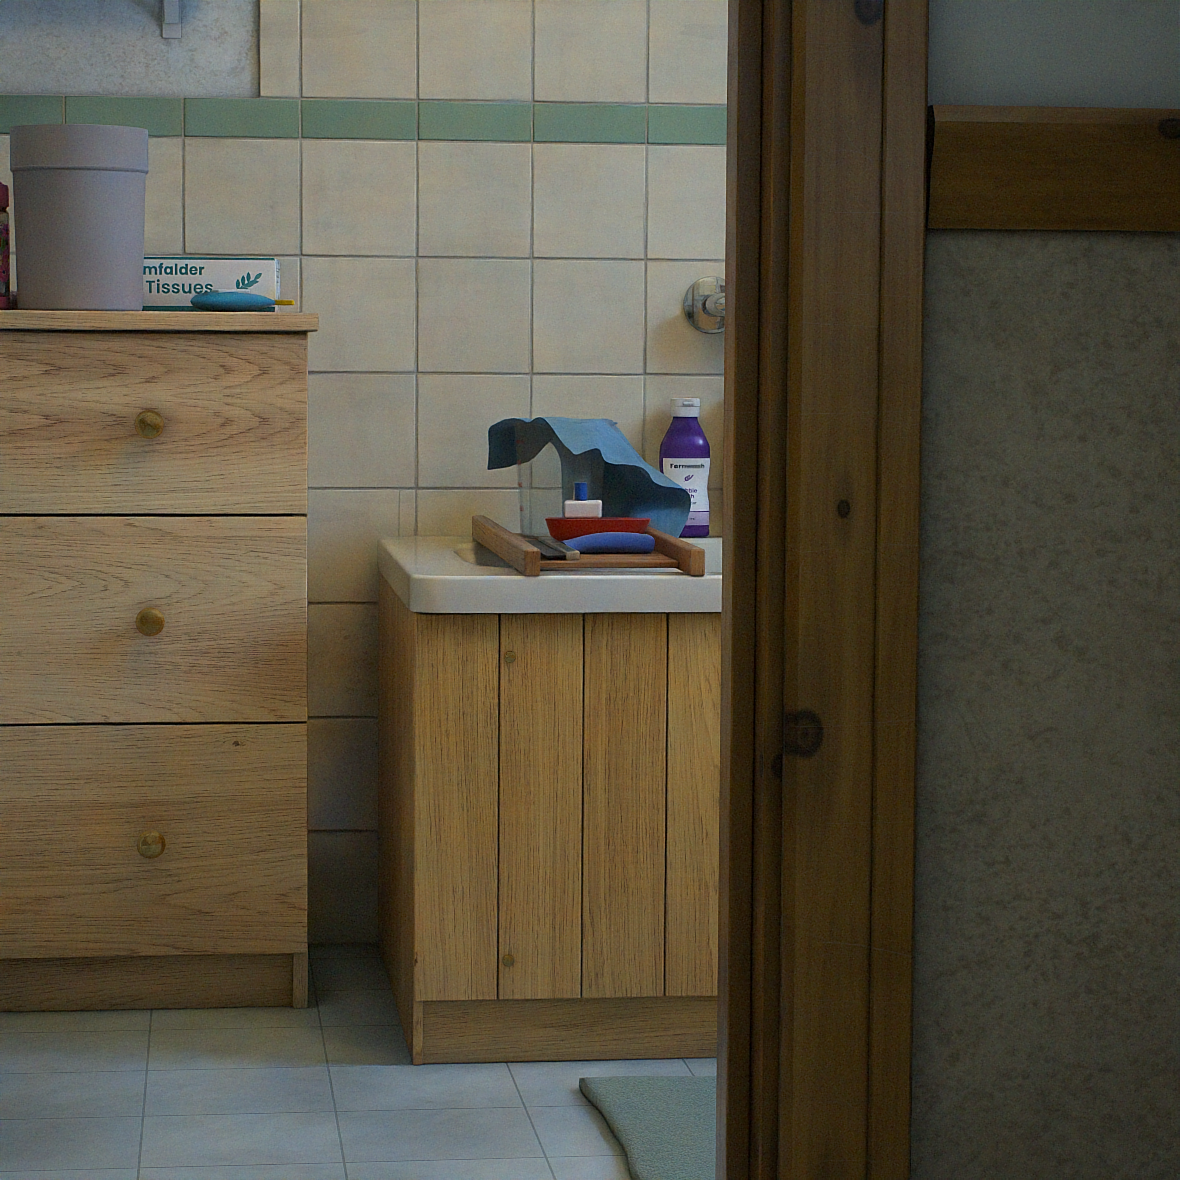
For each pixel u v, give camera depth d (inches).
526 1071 132.26
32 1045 136.49
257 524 141.64
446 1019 133.37
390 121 156.91
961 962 58.42
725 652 59.17
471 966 132.60
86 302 141.79
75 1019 141.80
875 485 56.87
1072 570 58.07
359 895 159.93
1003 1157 58.84
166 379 140.59
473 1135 121.47
